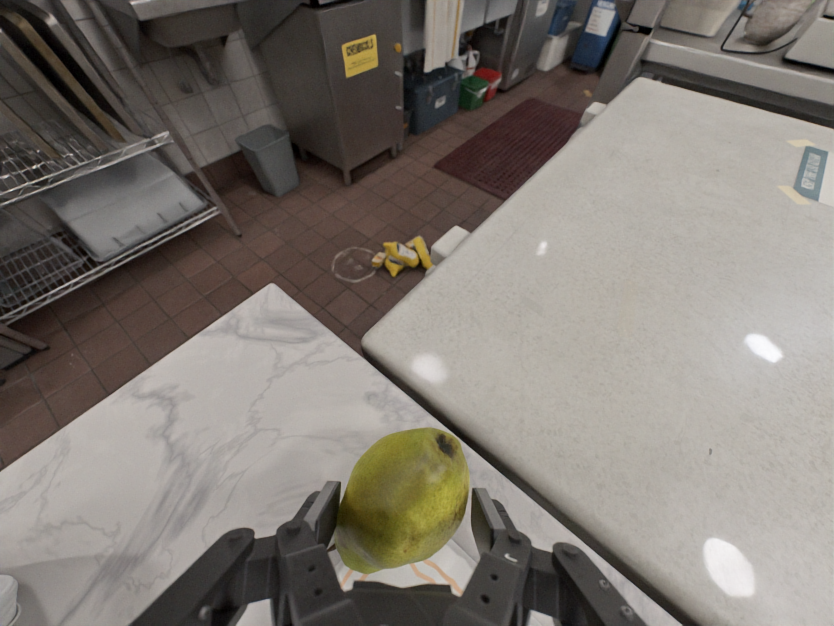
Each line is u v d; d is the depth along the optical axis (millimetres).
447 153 2092
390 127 1791
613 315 313
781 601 192
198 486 189
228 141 1698
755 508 220
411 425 213
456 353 283
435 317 305
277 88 1628
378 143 1787
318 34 1218
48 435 1019
